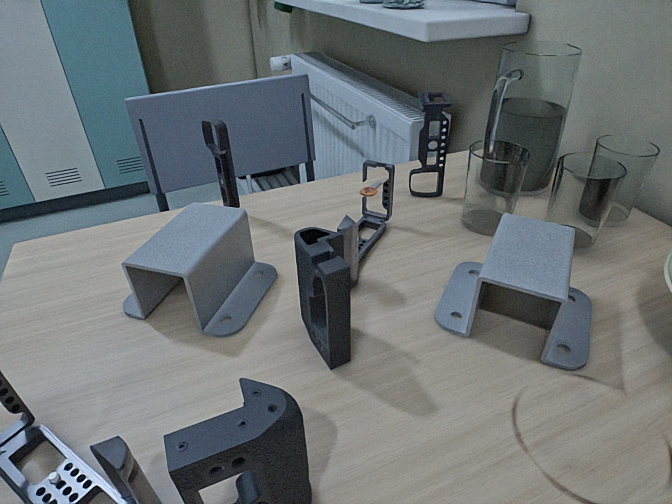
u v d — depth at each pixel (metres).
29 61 1.721
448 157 0.732
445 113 0.896
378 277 0.470
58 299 0.451
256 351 0.387
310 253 0.329
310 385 0.355
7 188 1.937
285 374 0.365
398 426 0.322
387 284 0.460
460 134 0.921
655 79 0.527
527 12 0.682
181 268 0.371
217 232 0.417
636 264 0.477
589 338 0.383
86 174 2.043
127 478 0.229
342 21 1.316
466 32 0.648
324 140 1.360
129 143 2.046
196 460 0.196
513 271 0.356
